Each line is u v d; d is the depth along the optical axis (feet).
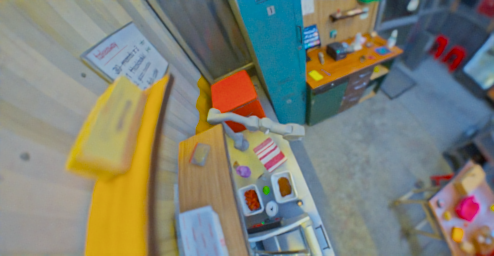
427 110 4.213
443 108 3.833
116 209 0.462
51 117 0.502
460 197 1.221
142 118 0.799
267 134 3.432
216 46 3.853
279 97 4.106
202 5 2.788
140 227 0.379
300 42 2.728
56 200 0.371
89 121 0.505
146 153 0.589
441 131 3.513
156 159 0.603
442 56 4.933
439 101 4.063
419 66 5.393
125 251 0.330
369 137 4.892
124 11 1.424
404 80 5.402
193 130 2.741
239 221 1.117
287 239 1.626
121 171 0.568
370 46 3.735
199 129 2.971
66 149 0.542
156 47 2.161
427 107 4.268
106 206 0.495
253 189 2.810
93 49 0.860
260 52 2.722
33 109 0.371
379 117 5.116
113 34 1.134
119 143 0.580
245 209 2.531
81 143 0.397
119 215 0.437
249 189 2.783
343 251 3.170
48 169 0.374
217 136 1.745
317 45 3.766
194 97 3.310
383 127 4.835
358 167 4.502
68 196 0.450
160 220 1.157
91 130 0.440
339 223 3.743
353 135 5.207
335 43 3.815
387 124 4.818
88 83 0.821
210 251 0.887
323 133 5.745
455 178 1.461
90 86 0.839
